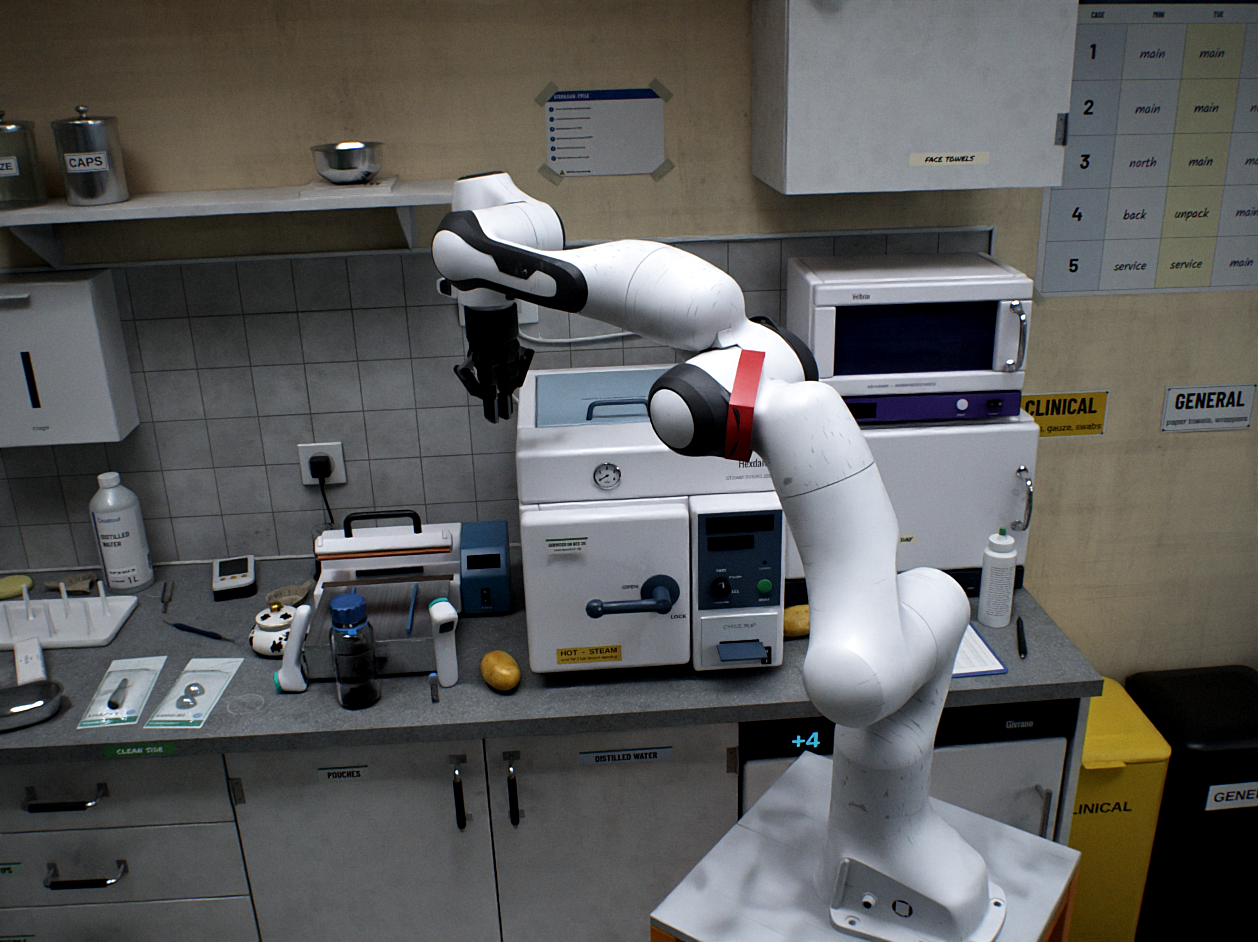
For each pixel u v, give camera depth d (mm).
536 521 1635
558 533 1641
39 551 2170
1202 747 2118
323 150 1803
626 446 1657
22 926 1779
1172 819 2190
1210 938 2293
